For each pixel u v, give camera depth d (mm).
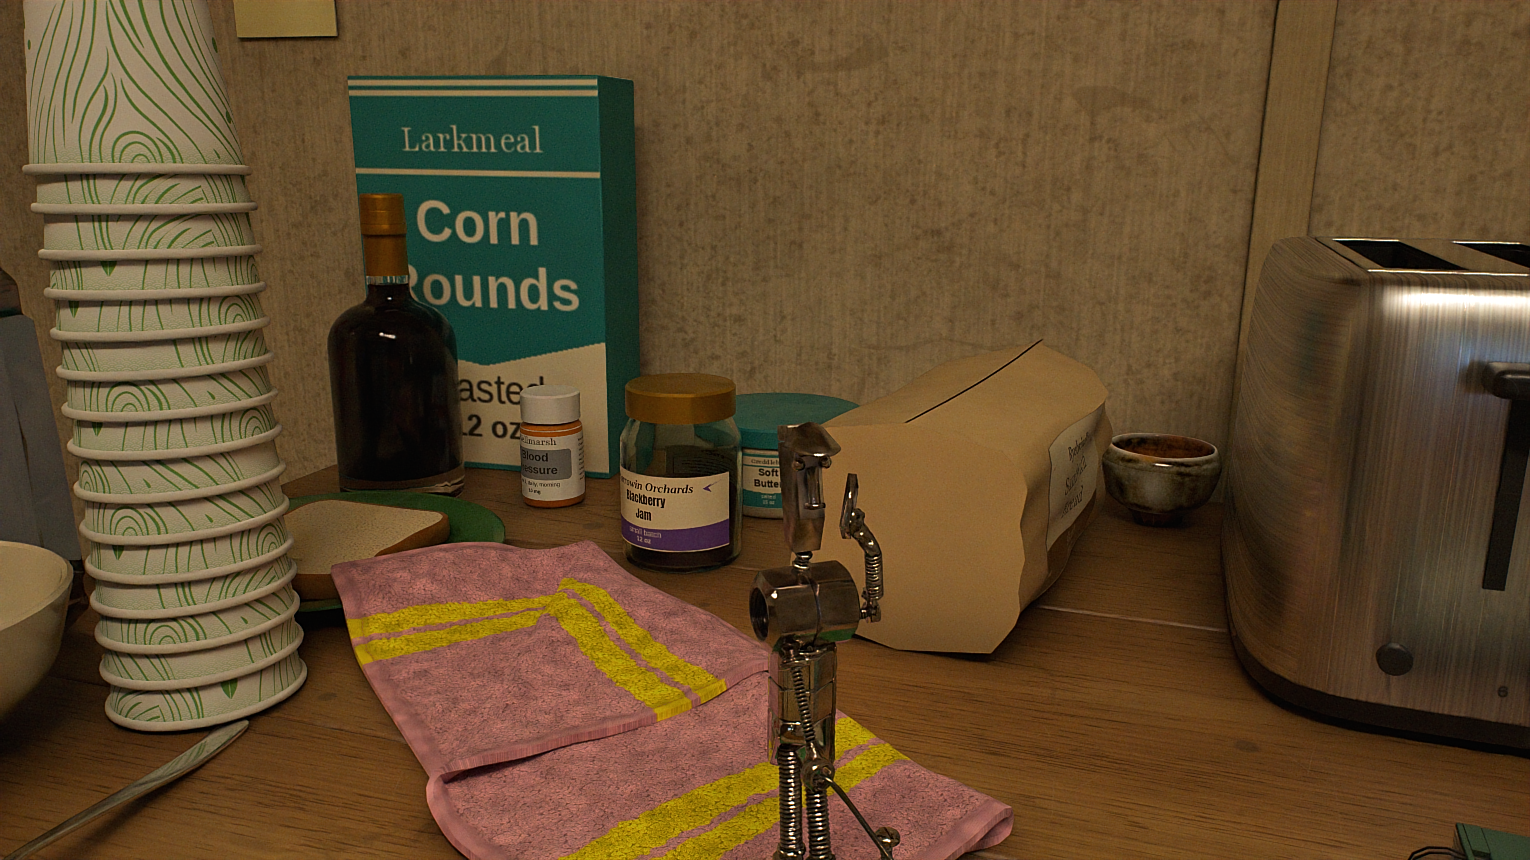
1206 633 584
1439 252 551
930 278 839
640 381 667
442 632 564
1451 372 444
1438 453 450
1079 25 767
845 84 826
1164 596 631
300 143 986
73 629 581
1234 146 755
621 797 412
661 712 475
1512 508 443
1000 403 602
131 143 431
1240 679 534
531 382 839
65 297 441
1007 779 448
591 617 549
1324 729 489
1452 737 485
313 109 974
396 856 398
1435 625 463
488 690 507
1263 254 758
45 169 430
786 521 292
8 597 507
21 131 1080
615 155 811
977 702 509
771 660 298
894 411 575
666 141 879
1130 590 639
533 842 389
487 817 408
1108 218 790
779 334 886
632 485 653
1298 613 489
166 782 434
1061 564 601
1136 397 811
